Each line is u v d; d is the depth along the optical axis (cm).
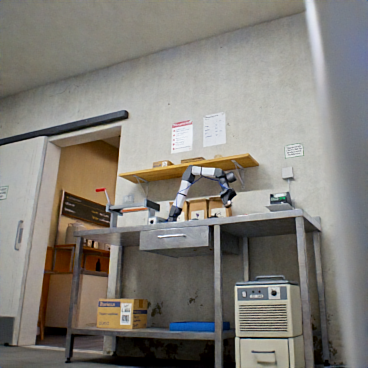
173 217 287.7
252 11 355.5
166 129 369.6
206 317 290.7
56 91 454.6
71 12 352.4
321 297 258.8
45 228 405.4
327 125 38.6
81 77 445.5
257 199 309.0
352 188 34.6
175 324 252.6
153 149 367.2
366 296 31.0
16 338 347.9
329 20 41.7
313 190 294.0
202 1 343.1
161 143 366.0
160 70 400.0
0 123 477.1
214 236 249.9
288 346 211.3
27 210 396.3
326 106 39.2
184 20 365.9
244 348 218.4
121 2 342.4
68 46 398.8
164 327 294.4
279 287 223.5
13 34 378.4
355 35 39.8
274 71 345.6
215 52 379.9
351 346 30.9
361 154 35.2
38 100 462.3
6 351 306.6
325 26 41.8
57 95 451.2
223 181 284.3
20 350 318.2
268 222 246.9
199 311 294.5
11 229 396.0
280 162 312.6
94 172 658.7
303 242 226.7
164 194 344.6
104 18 361.1
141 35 385.2
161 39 391.6
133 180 351.5
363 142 35.6
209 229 253.5
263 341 215.9
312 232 283.1
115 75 423.9
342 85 38.4
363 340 30.1
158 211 323.4
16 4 340.2
